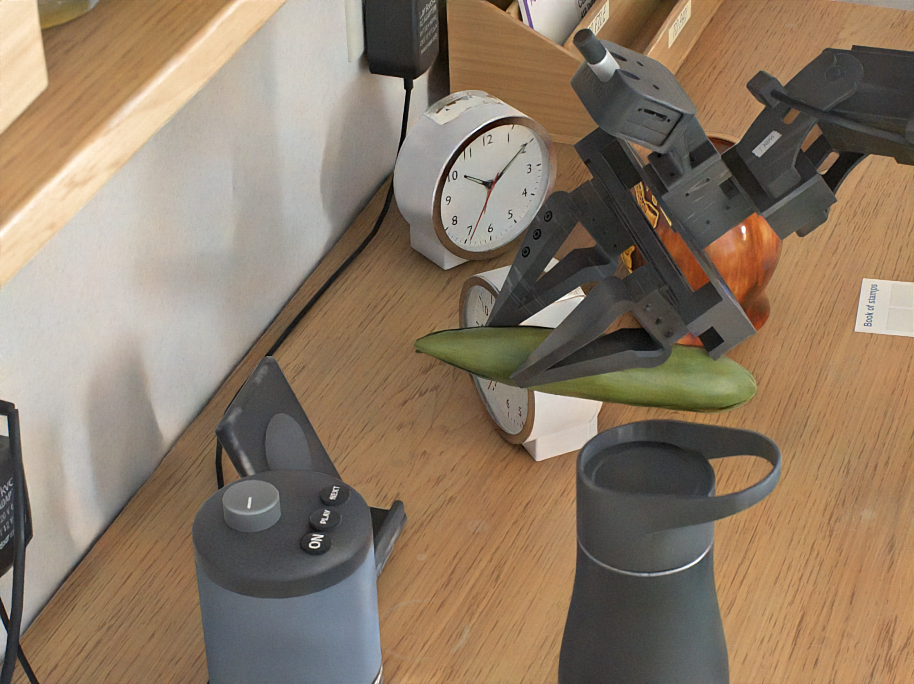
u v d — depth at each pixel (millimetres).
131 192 1285
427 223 1503
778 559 1273
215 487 1345
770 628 1226
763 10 1839
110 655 1226
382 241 1566
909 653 1206
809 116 1141
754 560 1273
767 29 1811
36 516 1245
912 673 1193
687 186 1147
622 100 1090
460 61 1664
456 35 1654
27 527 1146
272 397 1258
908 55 1137
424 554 1287
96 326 1273
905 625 1224
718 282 1116
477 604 1250
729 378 1203
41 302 1211
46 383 1231
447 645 1224
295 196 1501
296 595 1097
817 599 1244
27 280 1193
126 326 1307
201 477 1353
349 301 1505
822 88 1144
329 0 1499
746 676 1196
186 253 1364
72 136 758
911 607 1236
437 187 1483
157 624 1246
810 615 1234
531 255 1199
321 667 1124
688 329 1165
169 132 1316
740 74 1750
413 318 1486
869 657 1205
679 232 1135
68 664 1221
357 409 1405
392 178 1579
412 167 1500
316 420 1397
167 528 1314
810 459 1348
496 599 1253
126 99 779
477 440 1374
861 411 1385
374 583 1141
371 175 1620
